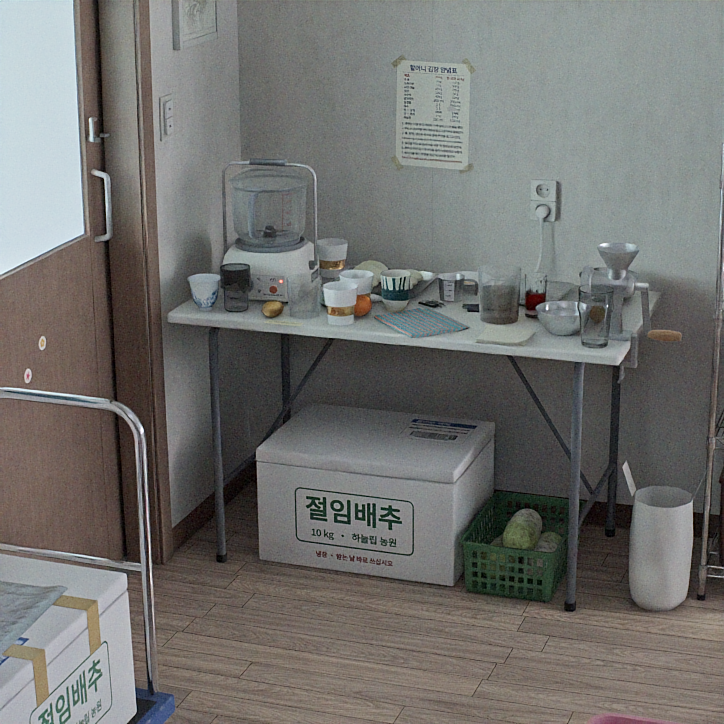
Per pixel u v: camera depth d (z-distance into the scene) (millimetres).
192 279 4600
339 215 4997
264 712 3993
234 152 4999
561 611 4479
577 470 4360
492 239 4864
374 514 4639
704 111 4560
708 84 4535
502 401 4997
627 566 4736
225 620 4450
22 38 4059
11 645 3233
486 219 4853
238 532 4988
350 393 5151
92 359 4530
